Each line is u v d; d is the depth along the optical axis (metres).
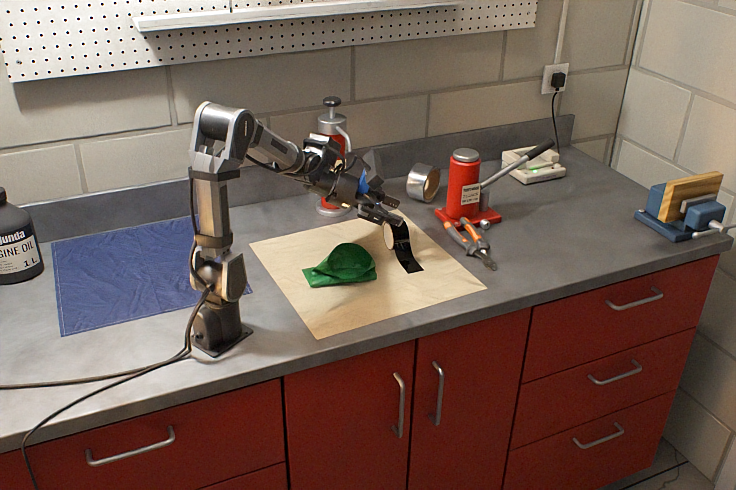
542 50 1.948
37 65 1.410
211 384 1.208
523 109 2.022
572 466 1.884
